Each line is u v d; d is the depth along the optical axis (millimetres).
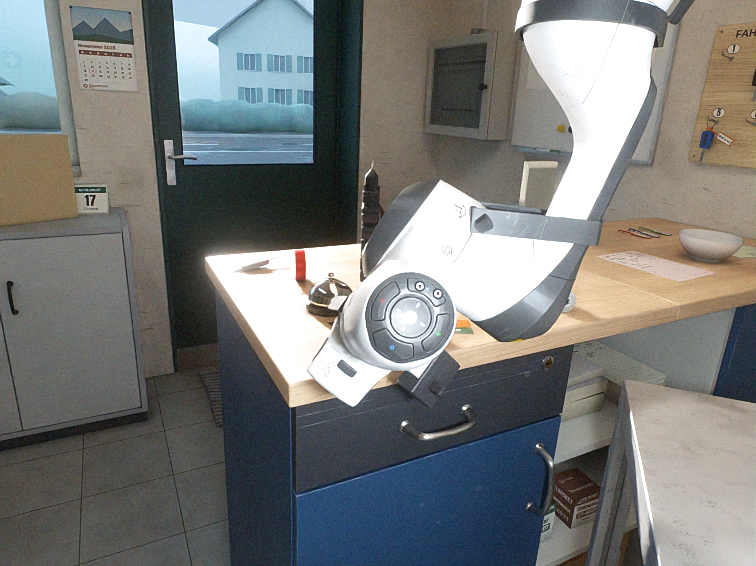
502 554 978
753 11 1499
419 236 430
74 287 1968
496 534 952
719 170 1628
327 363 532
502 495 926
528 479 946
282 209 2928
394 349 399
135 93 2221
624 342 1381
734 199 1598
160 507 1784
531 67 2264
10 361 1944
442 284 402
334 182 3021
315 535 755
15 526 1681
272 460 816
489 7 2478
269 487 856
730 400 765
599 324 889
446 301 400
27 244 1858
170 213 2667
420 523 850
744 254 1363
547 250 453
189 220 2719
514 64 2358
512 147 2416
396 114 2793
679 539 509
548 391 898
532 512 982
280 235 2967
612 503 838
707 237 1346
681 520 533
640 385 797
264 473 879
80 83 2123
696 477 598
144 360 2572
